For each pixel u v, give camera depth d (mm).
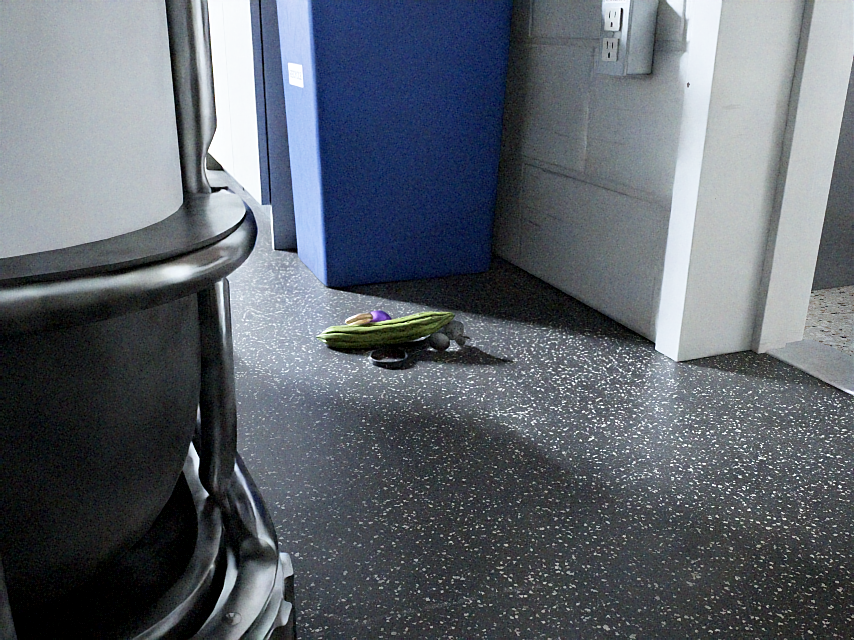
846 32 1039
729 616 630
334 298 1356
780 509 772
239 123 1733
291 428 916
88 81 351
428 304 1332
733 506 776
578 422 938
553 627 616
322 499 779
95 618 479
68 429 377
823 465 852
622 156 1194
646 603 643
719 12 962
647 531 736
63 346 365
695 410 972
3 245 340
